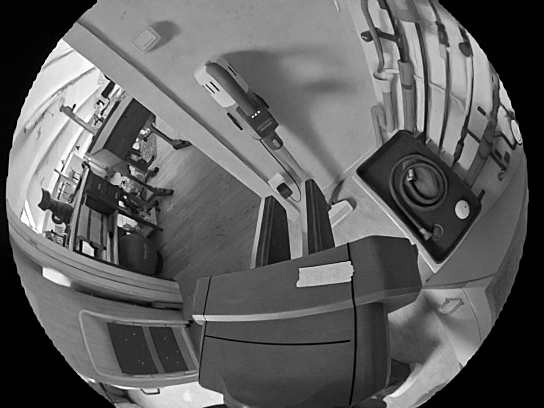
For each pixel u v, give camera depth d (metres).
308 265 0.077
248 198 1.438
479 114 0.296
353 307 0.059
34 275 0.389
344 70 0.651
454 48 0.216
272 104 0.647
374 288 0.057
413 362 0.494
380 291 0.055
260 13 0.404
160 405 0.937
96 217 1.086
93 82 3.949
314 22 0.472
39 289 0.377
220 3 0.342
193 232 1.579
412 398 0.344
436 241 0.494
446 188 0.516
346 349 0.050
